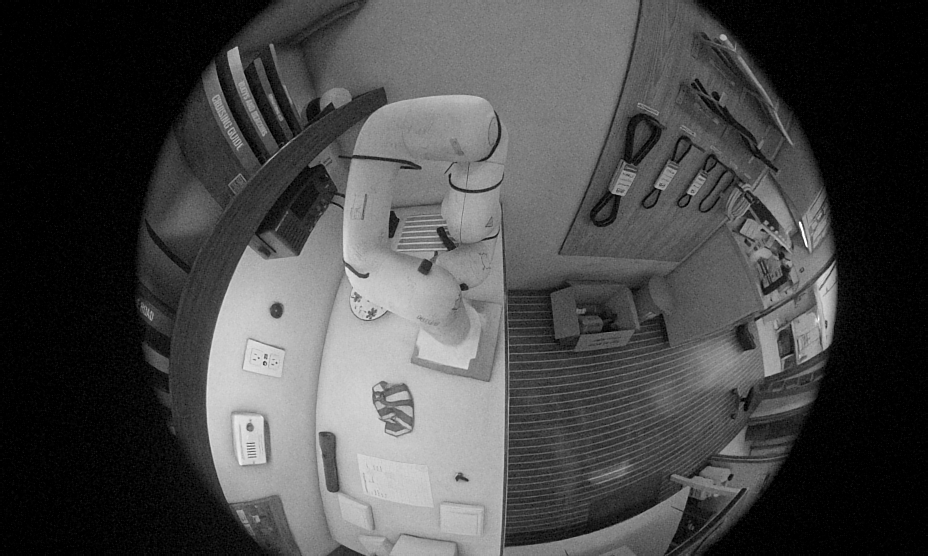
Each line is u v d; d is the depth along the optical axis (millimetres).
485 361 424
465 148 161
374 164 185
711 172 369
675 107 248
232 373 134
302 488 160
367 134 159
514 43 231
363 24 129
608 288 1077
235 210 84
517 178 609
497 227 365
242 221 97
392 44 206
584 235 828
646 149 387
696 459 532
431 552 135
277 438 182
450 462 317
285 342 303
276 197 140
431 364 420
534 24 178
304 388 331
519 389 1063
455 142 154
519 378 1096
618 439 829
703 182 411
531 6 134
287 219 185
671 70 157
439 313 213
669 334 1074
